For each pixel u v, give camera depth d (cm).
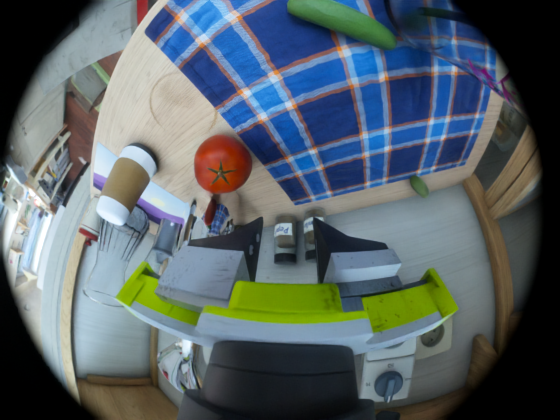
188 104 12.5
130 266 42.6
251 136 16.2
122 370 20.1
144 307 5.2
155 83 9.7
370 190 22.9
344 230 28.2
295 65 9.4
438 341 8.5
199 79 10.2
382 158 16.8
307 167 19.8
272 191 25.2
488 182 12.0
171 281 5.8
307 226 27.3
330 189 23.5
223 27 6.4
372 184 21.4
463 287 10.9
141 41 5.6
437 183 18.5
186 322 5.0
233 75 10.3
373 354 10.9
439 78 6.0
